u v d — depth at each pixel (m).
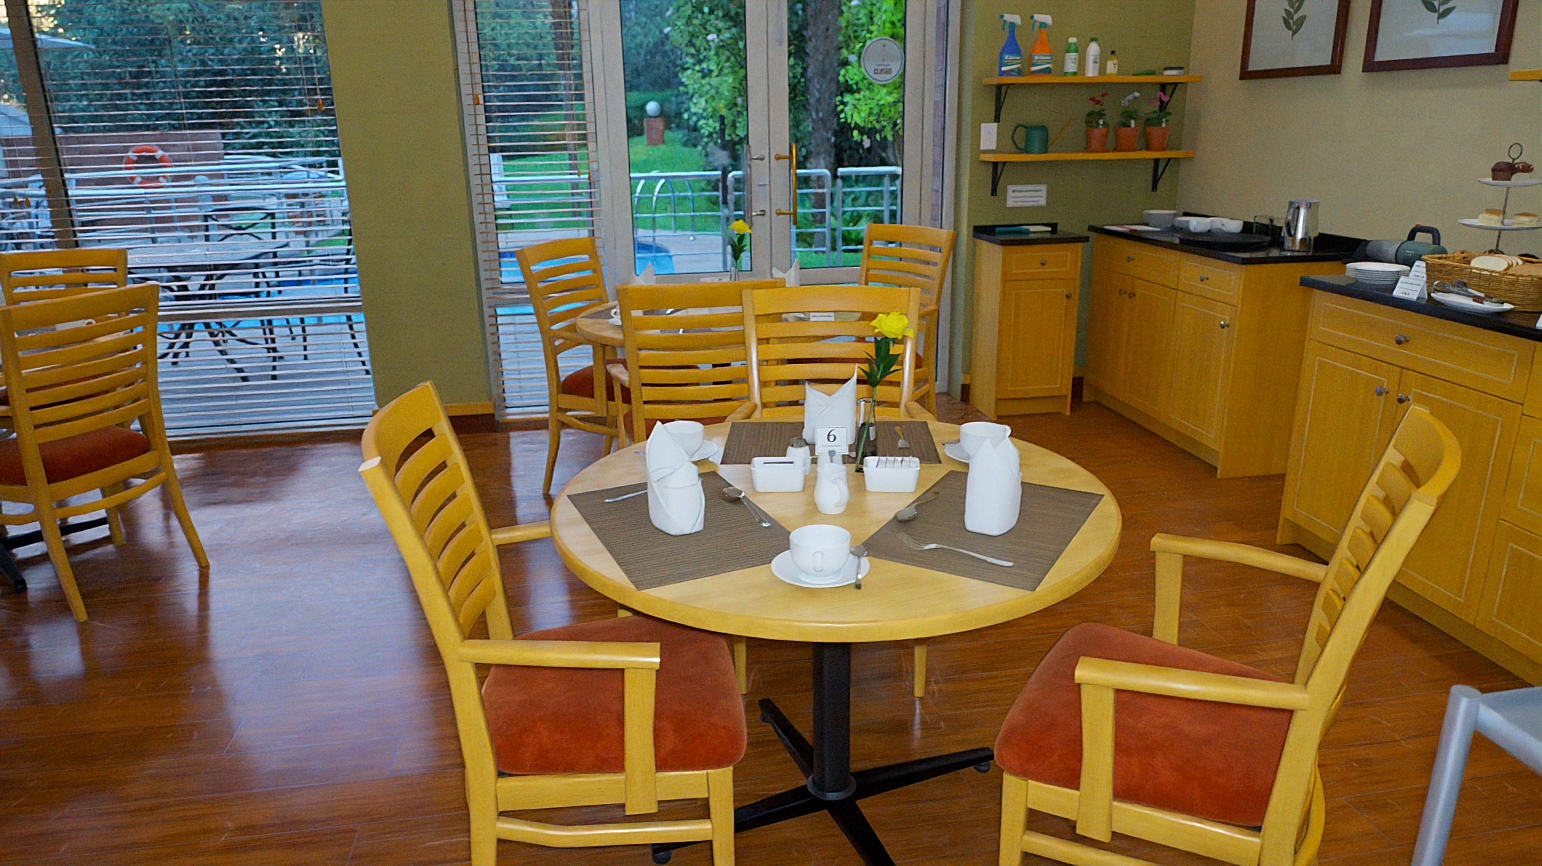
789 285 3.771
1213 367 3.947
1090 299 4.924
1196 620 2.856
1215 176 4.648
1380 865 1.906
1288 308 3.788
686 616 1.445
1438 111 3.372
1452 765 0.933
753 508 1.775
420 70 4.234
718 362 2.918
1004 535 1.664
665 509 1.682
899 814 2.084
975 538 1.655
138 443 3.158
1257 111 4.314
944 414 4.889
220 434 4.725
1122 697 1.625
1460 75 3.273
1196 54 4.723
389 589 3.144
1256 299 3.753
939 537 1.662
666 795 1.580
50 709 2.509
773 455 2.084
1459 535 2.605
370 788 2.194
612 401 3.672
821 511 1.776
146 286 3.023
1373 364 2.867
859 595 1.467
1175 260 4.159
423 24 4.183
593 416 4.967
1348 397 2.976
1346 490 3.010
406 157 4.327
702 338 2.871
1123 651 1.762
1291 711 1.594
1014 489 1.660
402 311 4.517
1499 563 2.488
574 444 4.538
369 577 3.231
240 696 2.559
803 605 1.440
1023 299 4.621
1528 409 2.378
